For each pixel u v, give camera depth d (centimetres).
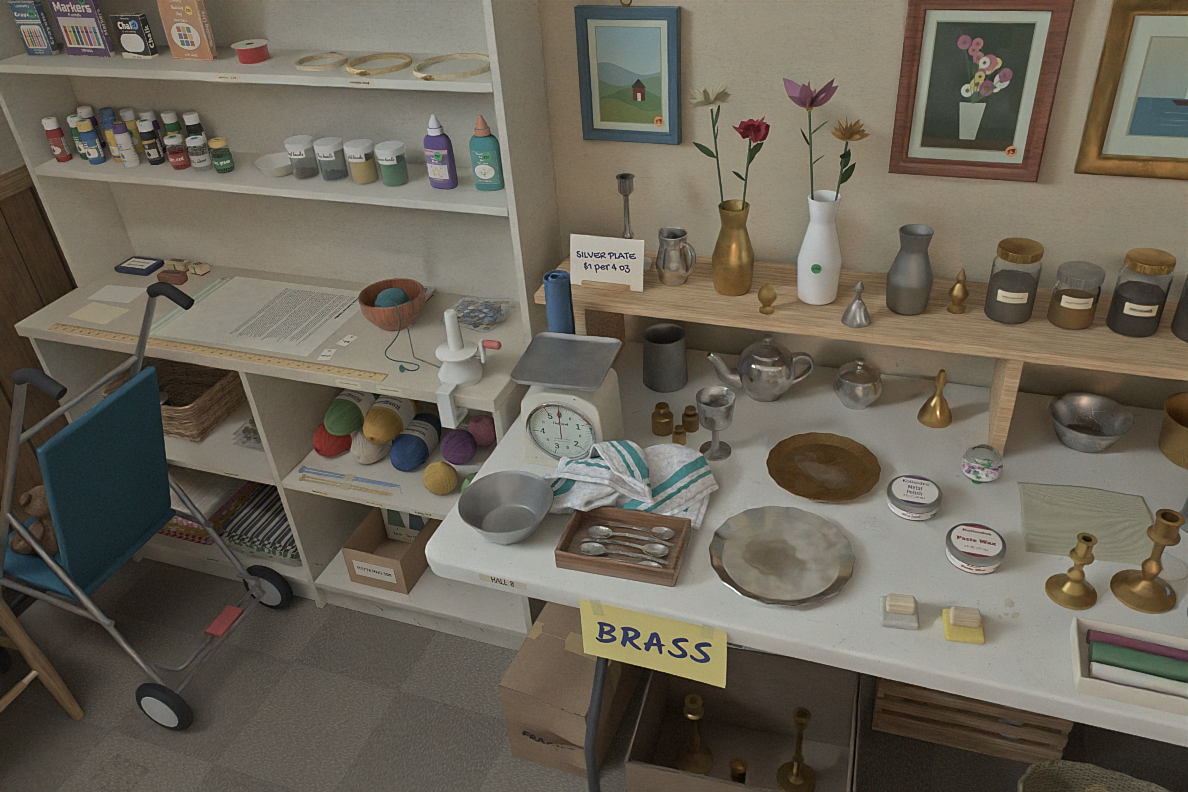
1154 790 172.0
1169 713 122.6
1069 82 153.9
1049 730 202.3
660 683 200.0
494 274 215.0
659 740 208.7
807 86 150.9
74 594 204.9
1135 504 155.7
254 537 247.0
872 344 192.7
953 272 178.4
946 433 175.2
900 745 204.3
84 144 216.2
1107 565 145.0
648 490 155.0
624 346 208.9
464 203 184.7
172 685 231.0
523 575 151.3
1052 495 158.9
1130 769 196.1
